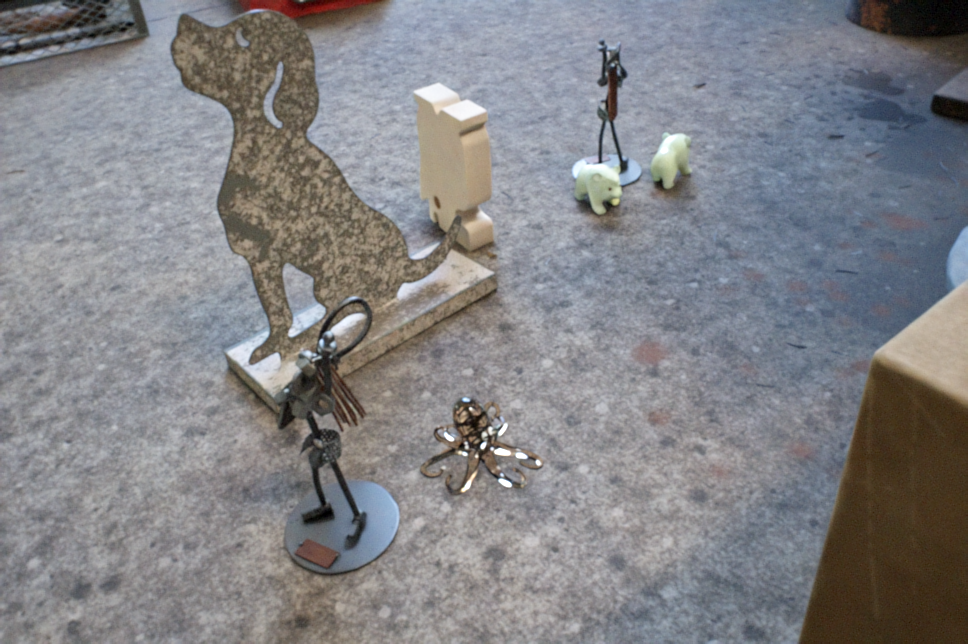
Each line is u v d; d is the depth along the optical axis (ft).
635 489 1.887
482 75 4.051
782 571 1.684
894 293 2.390
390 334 2.339
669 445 1.987
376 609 1.691
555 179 3.121
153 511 1.954
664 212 2.861
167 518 1.933
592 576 1.712
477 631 1.633
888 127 3.244
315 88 1.999
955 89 3.287
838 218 2.739
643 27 4.426
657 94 3.687
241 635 1.669
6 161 3.699
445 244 2.513
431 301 2.438
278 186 2.041
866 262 2.525
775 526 1.774
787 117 3.389
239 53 1.836
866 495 0.800
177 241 2.981
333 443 1.704
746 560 1.712
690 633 1.591
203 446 2.118
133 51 4.840
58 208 3.276
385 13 5.020
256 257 2.083
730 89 3.666
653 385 2.161
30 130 3.976
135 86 4.347
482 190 2.637
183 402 2.263
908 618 0.823
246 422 2.177
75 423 2.230
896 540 0.793
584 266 2.634
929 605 0.793
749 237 2.690
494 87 3.913
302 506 1.919
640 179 3.066
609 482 1.910
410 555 1.792
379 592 1.724
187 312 2.612
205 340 2.484
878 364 0.725
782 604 1.624
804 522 1.776
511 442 2.039
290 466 2.035
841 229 2.684
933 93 3.466
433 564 1.769
